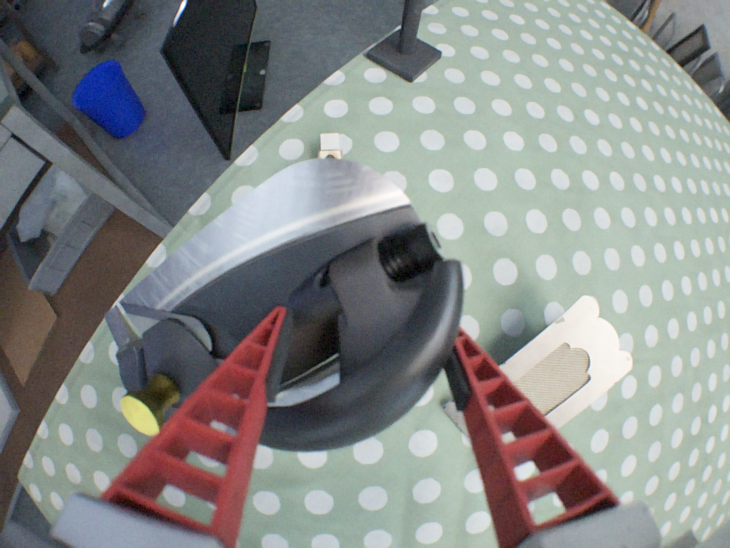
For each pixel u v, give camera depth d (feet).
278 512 0.742
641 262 0.928
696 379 0.827
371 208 0.320
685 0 1.978
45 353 2.779
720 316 0.885
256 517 0.735
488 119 1.028
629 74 1.158
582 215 0.958
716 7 1.632
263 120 4.096
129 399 0.294
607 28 1.247
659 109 1.118
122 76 3.337
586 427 0.803
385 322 0.280
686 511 0.688
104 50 4.580
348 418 0.250
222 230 0.347
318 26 4.566
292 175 0.324
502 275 0.906
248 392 0.242
